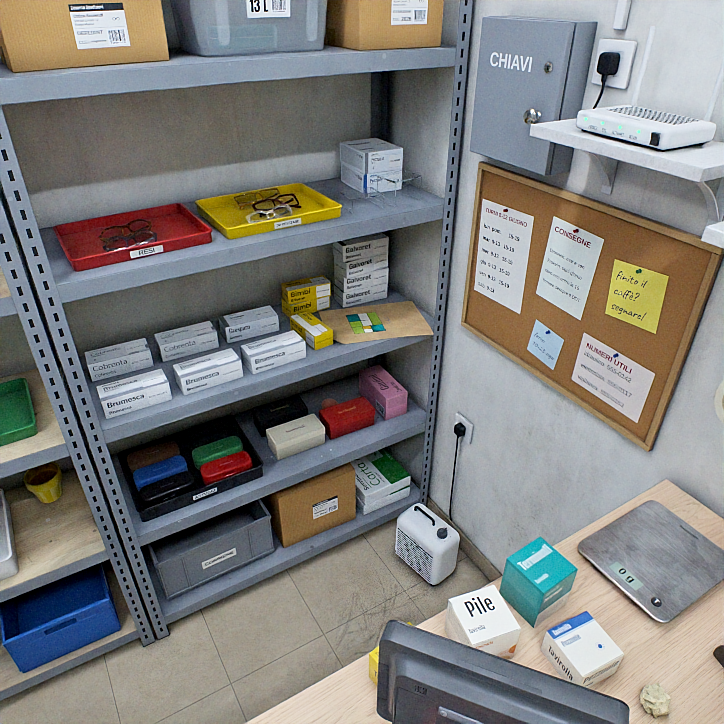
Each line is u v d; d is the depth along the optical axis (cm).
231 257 137.6
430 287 191.0
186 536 213.4
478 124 139.0
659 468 131.4
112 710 171.1
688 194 107.7
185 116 154.2
